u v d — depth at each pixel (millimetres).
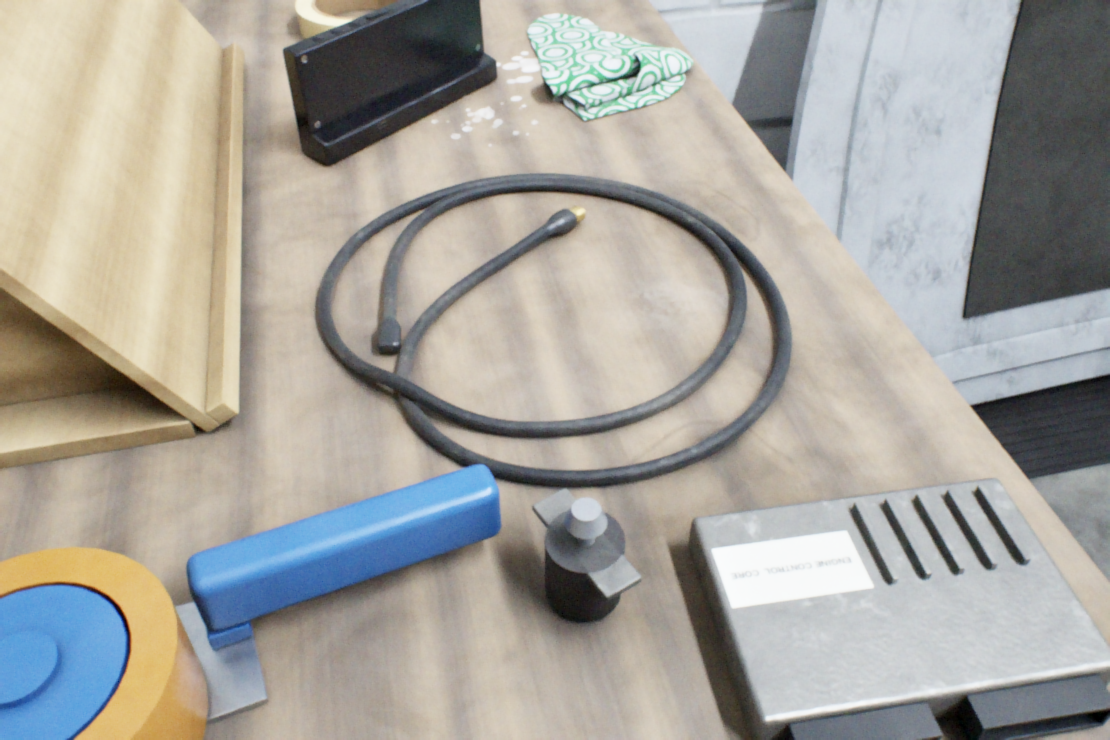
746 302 573
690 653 406
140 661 344
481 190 664
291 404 517
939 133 1460
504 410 514
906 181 1477
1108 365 1754
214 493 471
